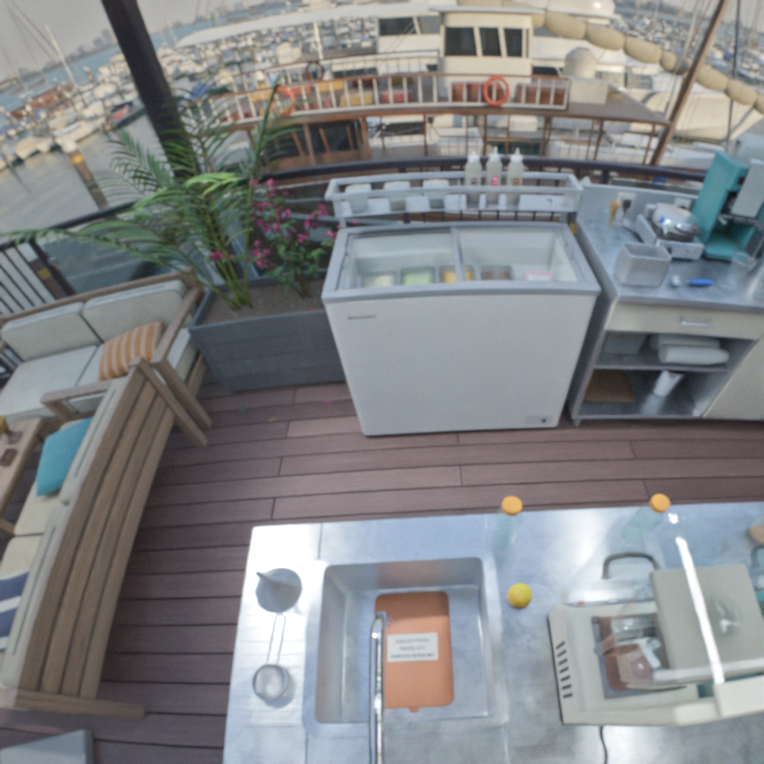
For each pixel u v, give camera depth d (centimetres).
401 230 167.4
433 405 199.4
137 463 164.7
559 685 77.4
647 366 181.2
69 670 121.0
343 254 151.3
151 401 173.6
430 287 143.0
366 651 102.1
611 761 72.9
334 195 140.4
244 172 169.3
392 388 187.0
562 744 74.6
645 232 154.1
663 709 37.7
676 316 150.9
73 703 119.3
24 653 104.2
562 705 75.4
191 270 197.8
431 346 166.3
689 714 35.1
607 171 176.2
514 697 78.7
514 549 93.0
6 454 169.3
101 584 140.8
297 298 208.4
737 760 71.8
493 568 90.8
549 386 191.1
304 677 80.2
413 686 97.8
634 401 215.1
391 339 161.6
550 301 148.5
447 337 162.6
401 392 189.8
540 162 173.0
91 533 137.1
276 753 73.7
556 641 78.7
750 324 152.5
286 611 86.4
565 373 183.7
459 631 104.4
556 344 168.0
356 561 91.7
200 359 216.9
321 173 171.7
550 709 77.6
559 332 162.2
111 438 148.2
